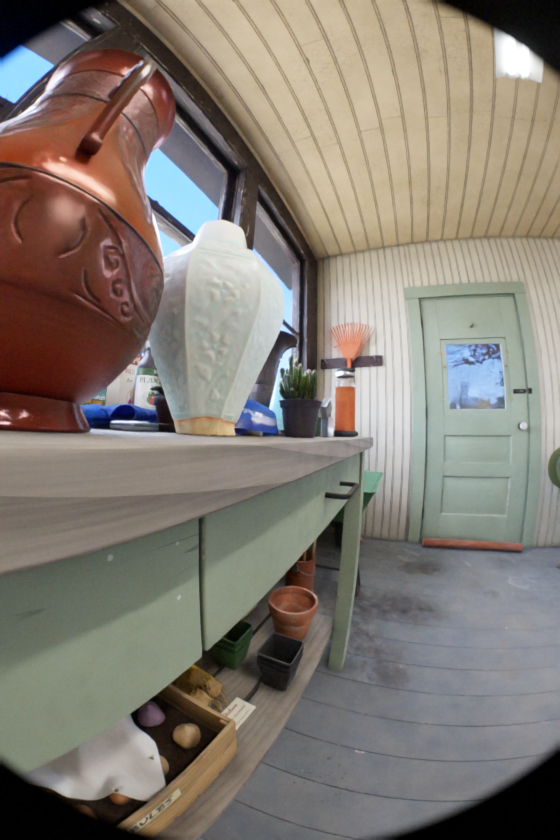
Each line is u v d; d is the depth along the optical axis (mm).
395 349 2084
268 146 1258
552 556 1220
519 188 1138
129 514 74
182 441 117
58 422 115
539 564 1177
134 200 108
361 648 824
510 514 1566
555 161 788
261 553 213
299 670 560
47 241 74
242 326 225
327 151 1269
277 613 677
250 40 581
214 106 930
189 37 533
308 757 380
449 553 1605
